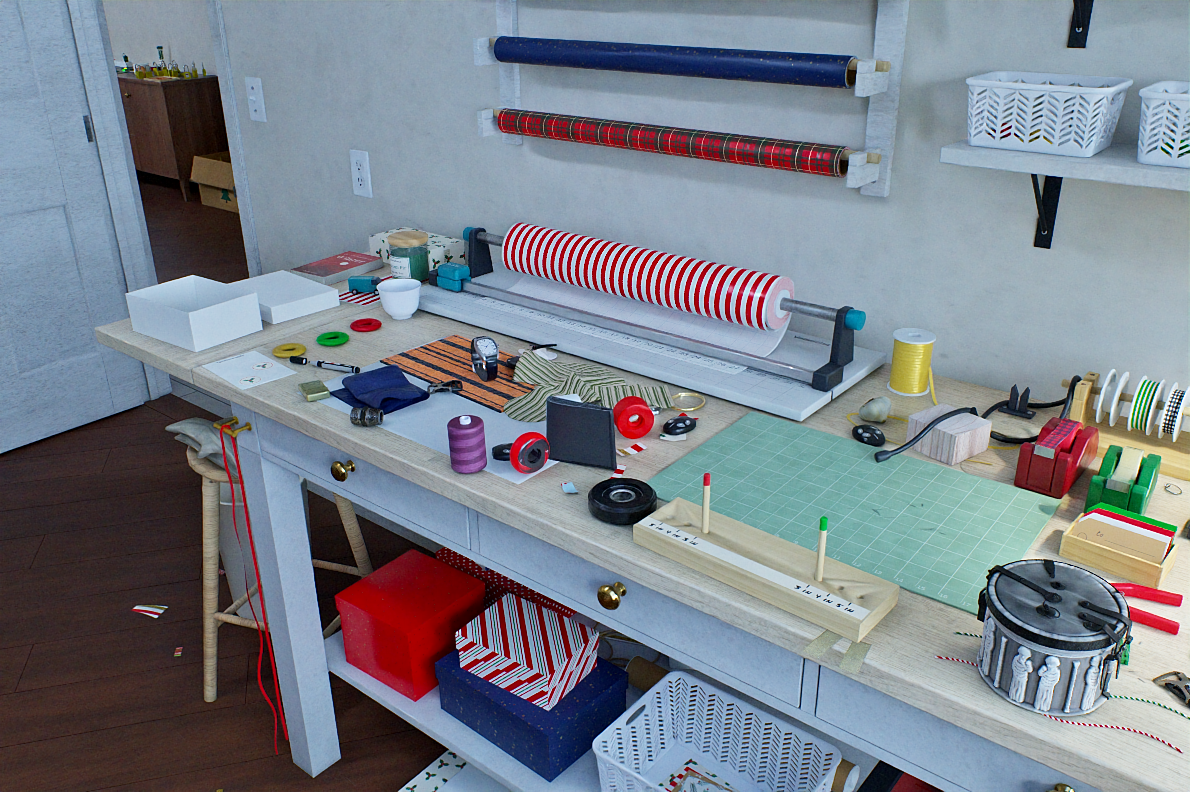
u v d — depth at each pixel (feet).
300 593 6.295
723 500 4.261
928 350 5.173
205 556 7.054
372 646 6.354
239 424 5.836
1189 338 4.735
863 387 5.361
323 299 6.608
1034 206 4.988
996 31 4.840
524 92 6.868
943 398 5.219
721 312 5.641
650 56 5.806
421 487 4.871
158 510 10.081
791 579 3.601
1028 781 3.224
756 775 5.566
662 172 6.352
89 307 11.574
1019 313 5.206
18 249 10.823
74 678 7.749
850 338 5.409
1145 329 4.845
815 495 4.291
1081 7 4.568
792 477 4.439
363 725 7.241
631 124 6.104
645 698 5.570
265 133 8.955
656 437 4.841
